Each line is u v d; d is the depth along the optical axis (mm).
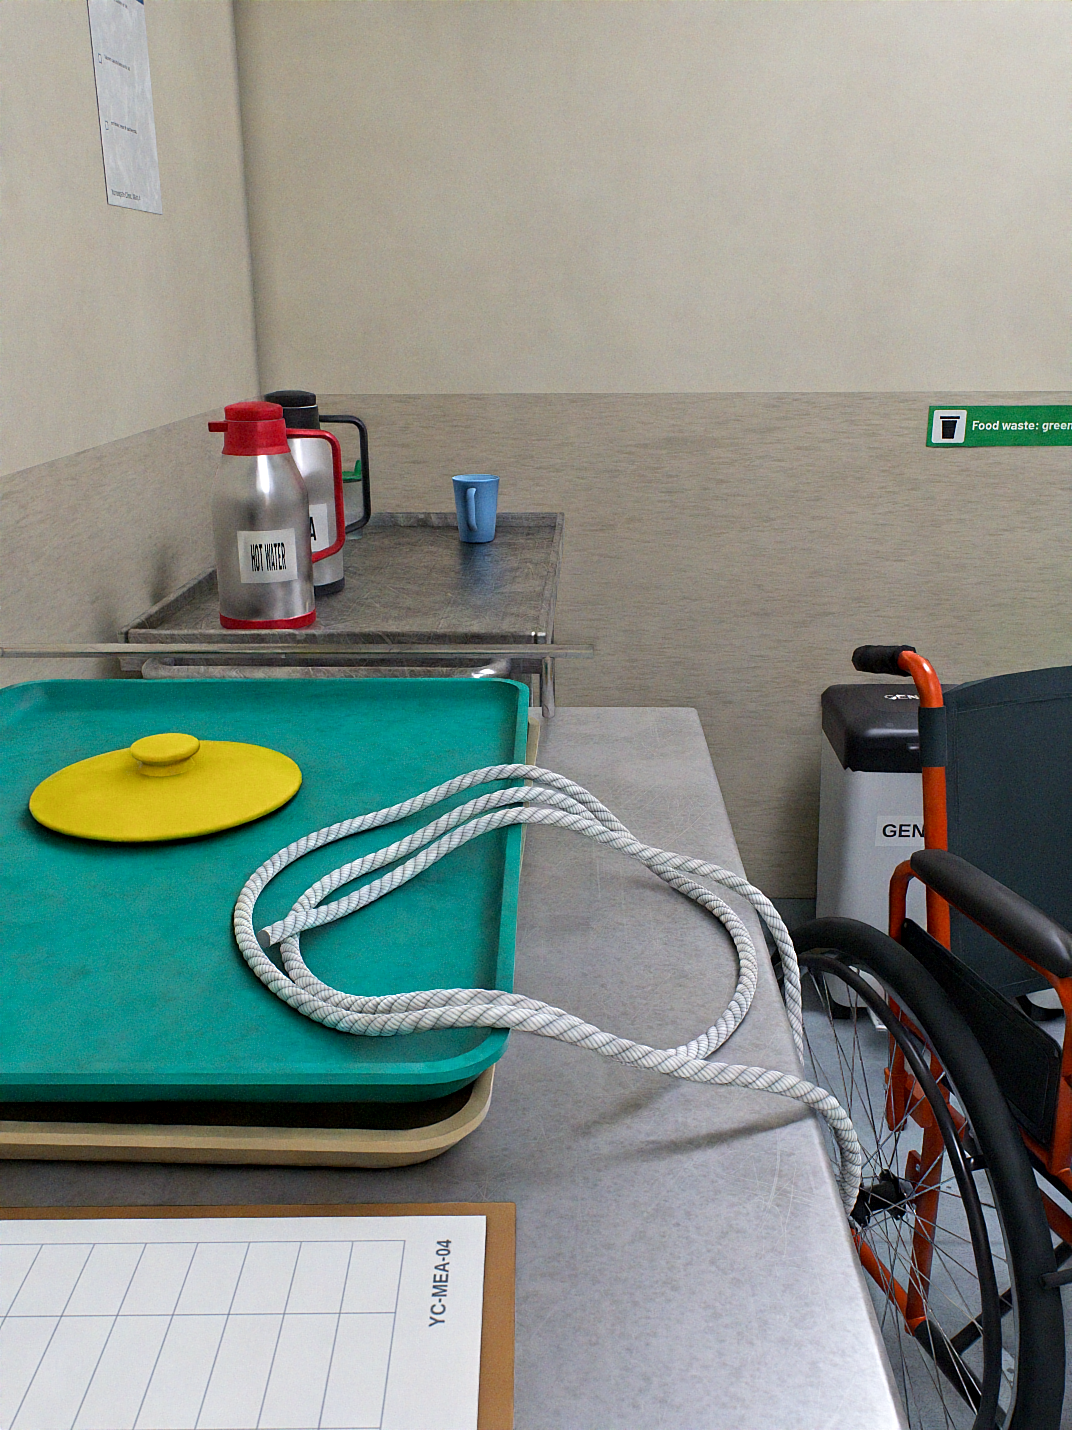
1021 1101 1167
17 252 1275
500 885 532
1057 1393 1101
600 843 633
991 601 2340
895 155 2116
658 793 721
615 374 2236
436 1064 398
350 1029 436
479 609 1564
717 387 2238
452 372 2243
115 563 1550
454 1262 366
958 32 2058
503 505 2312
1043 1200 1185
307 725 764
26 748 729
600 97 2102
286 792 637
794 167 2126
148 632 1388
